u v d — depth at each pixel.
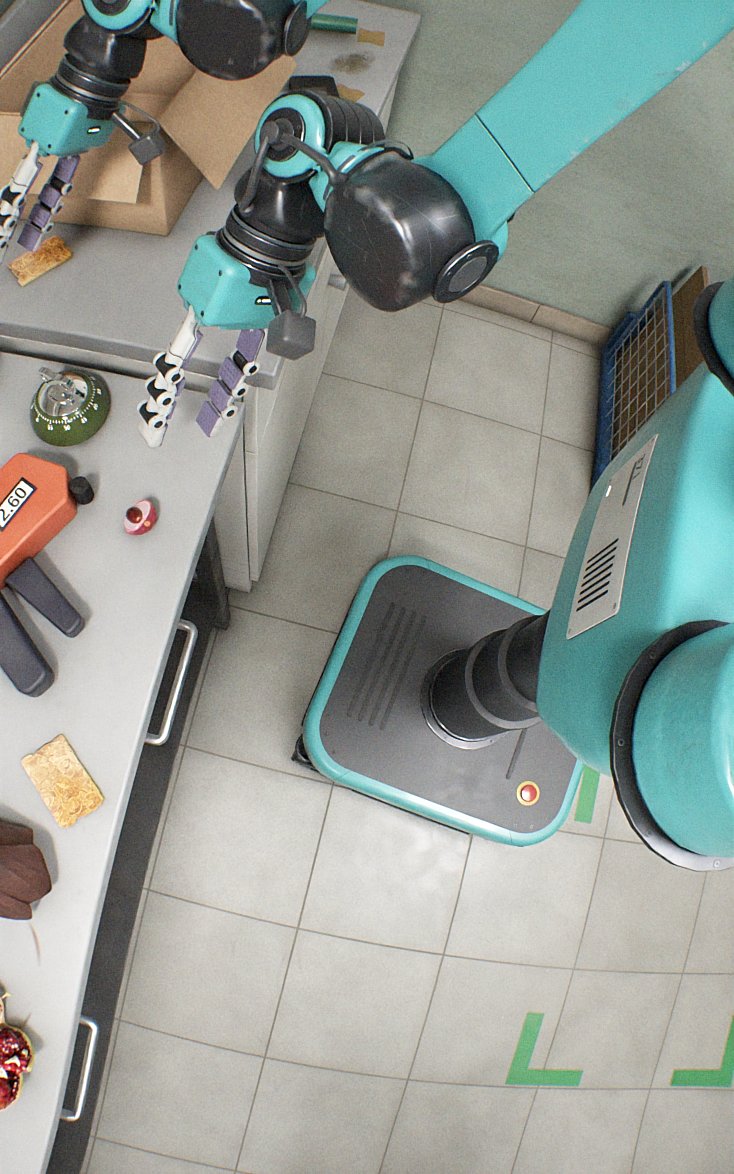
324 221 0.376
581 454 1.811
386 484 1.710
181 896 1.380
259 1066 1.282
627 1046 1.371
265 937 1.377
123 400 0.708
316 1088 1.279
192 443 0.703
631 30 0.194
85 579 0.649
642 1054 1.367
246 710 1.515
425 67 1.188
